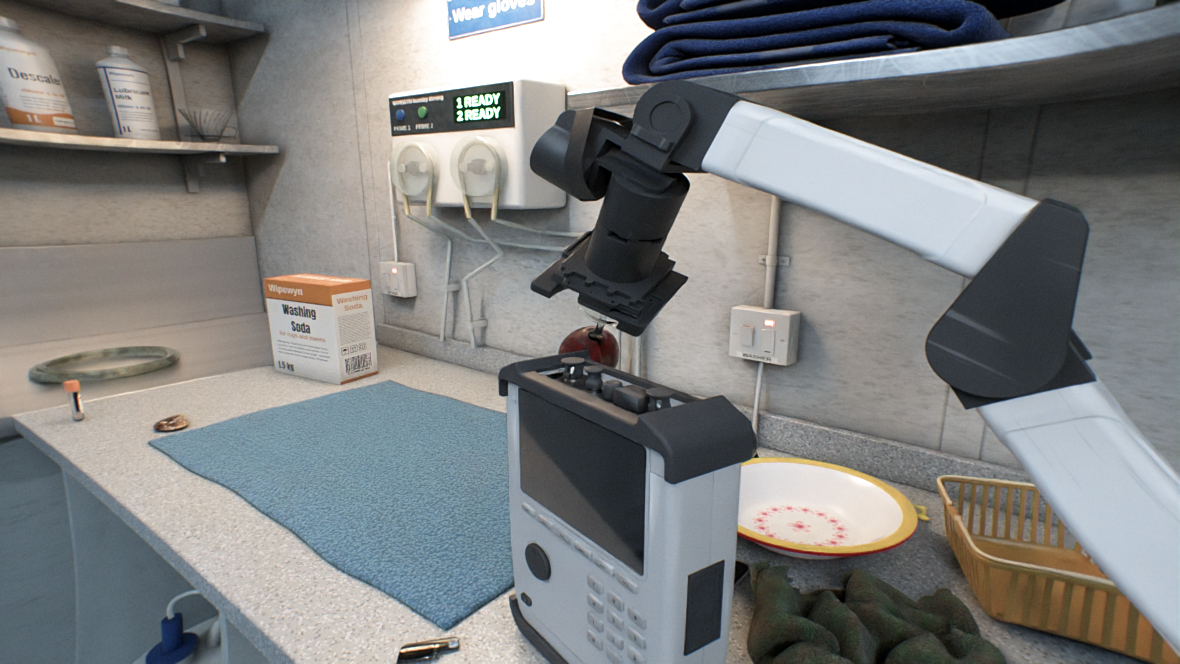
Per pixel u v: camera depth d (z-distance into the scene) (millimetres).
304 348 1294
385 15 1352
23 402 1179
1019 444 377
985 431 787
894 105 672
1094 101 670
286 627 576
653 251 520
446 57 1260
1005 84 538
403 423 1052
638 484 404
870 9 533
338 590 626
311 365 1295
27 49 1384
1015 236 342
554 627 521
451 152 1136
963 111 738
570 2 1051
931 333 373
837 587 630
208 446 961
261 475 864
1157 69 519
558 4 1066
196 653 1248
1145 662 569
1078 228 327
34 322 1603
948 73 481
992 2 595
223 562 674
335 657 540
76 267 1638
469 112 1083
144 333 1706
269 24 1646
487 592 615
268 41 1666
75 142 1402
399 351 1517
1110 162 670
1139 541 364
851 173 398
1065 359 342
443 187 1169
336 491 821
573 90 1081
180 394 1211
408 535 718
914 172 380
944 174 381
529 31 1116
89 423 1069
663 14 664
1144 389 690
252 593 623
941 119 753
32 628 1252
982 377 364
